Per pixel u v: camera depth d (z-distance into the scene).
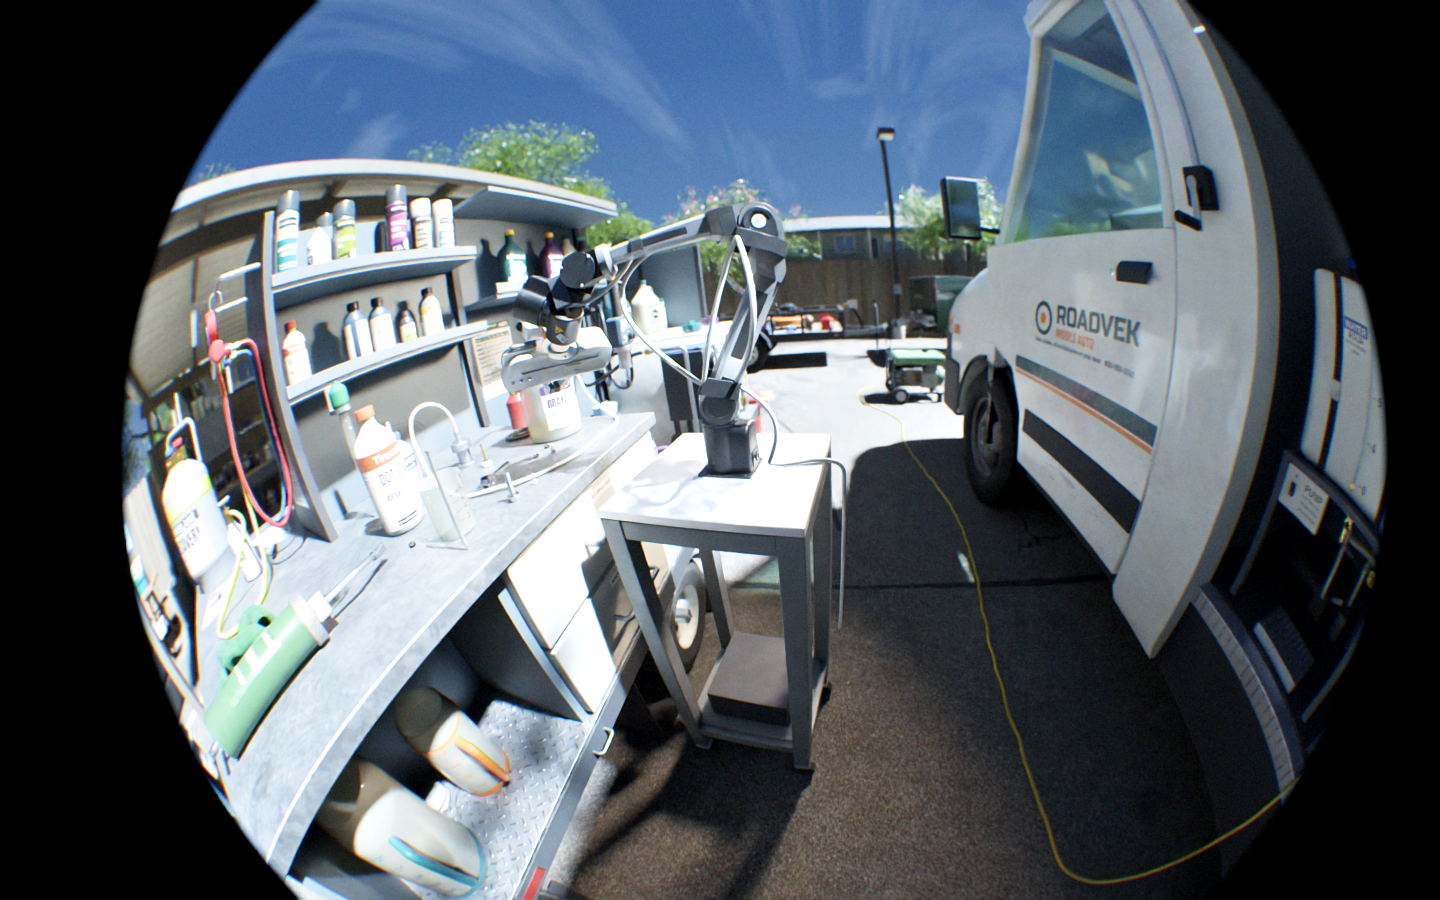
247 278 0.239
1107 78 0.527
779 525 0.505
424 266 0.693
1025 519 1.791
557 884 0.482
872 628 1.352
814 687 0.935
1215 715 0.255
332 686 0.189
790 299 8.189
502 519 0.515
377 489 0.440
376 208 1.488
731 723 0.854
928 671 1.124
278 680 0.138
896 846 0.606
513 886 0.255
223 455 1.512
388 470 0.453
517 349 0.515
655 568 0.875
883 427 3.227
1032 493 2.002
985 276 1.689
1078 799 0.521
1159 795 0.351
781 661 0.923
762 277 0.546
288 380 0.374
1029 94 0.751
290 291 0.318
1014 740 0.794
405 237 0.611
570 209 1.170
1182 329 0.462
